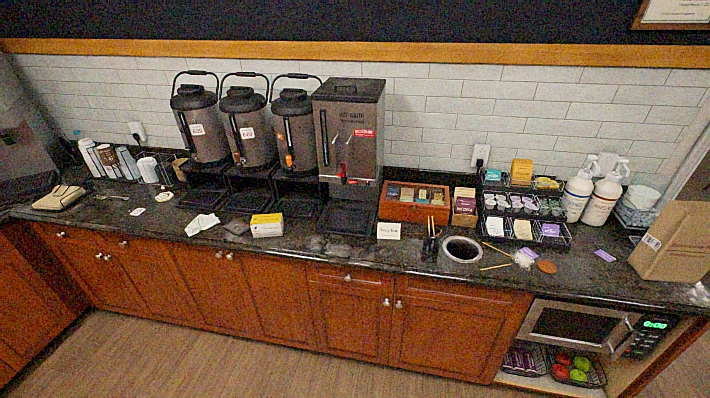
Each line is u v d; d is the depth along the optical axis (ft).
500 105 4.606
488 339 4.628
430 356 5.196
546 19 3.939
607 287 3.706
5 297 5.347
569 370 5.421
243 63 5.043
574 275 3.865
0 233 5.176
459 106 4.733
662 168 4.642
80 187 5.472
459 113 4.793
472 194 4.771
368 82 4.284
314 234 4.592
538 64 4.180
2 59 5.595
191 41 4.971
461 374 5.278
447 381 5.676
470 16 4.084
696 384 5.552
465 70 4.437
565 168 4.940
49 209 5.213
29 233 5.567
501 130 4.808
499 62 4.258
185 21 4.877
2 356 5.369
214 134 4.947
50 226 5.286
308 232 4.631
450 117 4.854
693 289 3.658
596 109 4.376
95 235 5.150
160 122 6.050
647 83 4.082
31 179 5.842
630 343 3.949
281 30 4.661
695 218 3.259
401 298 4.465
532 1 3.866
